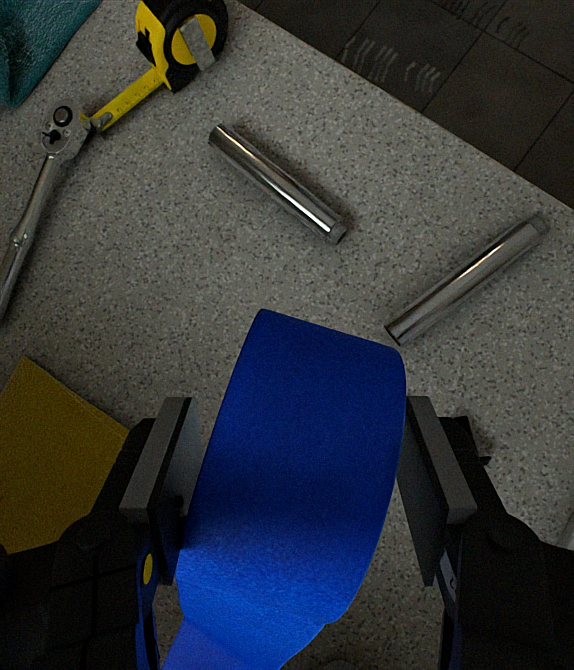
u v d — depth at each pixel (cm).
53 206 40.1
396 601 33.4
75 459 36.5
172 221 38.5
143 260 38.5
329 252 36.5
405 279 35.5
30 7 41.6
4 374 39.2
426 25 131.4
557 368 33.5
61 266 39.4
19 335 39.4
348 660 33.5
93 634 6.0
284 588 10.0
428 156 36.2
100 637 5.7
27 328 39.3
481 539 7.3
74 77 41.0
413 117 36.6
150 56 35.5
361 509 9.4
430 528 8.6
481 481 9.1
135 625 5.8
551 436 33.1
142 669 5.7
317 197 37.0
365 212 36.4
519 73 126.6
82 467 36.4
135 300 38.3
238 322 36.9
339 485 9.4
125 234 38.9
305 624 11.6
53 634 6.1
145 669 6.0
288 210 36.1
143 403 37.3
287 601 10.3
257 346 10.6
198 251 37.9
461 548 7.3
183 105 39.4
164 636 35.4
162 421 10.3
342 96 37.6
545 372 33.6
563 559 7.5
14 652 7.2
